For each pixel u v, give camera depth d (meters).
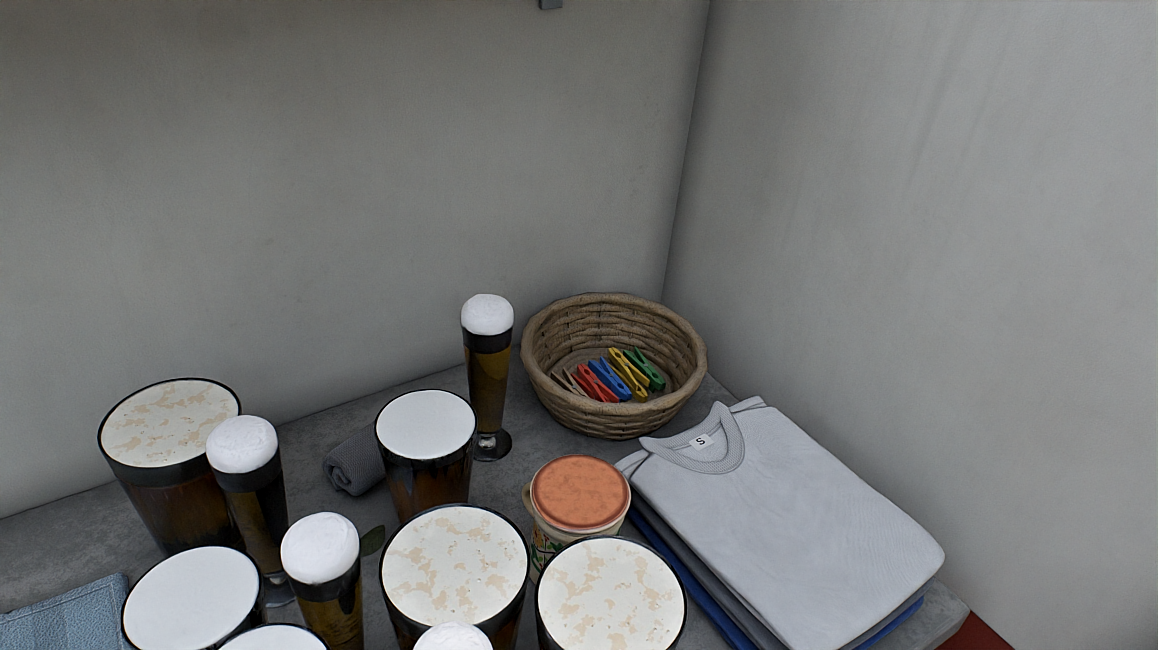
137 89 0.602
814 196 0.821
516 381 0.937
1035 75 0.601
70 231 0.631
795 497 0.748
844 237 0.803
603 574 0.556
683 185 0.998
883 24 0.697
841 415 0.879
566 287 0.992
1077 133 0.588
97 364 0.705
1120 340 0.604
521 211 0.882
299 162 0.706
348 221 0.767
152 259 0.680
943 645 0.847
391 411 0.669
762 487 0.756
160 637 0.493
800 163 0.824
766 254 0.906
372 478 0.760
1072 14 0.567
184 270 0.702
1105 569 0.668
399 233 0.807
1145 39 0.534
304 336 0.812
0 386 0.668
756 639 0.644
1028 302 0.657
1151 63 0.535
